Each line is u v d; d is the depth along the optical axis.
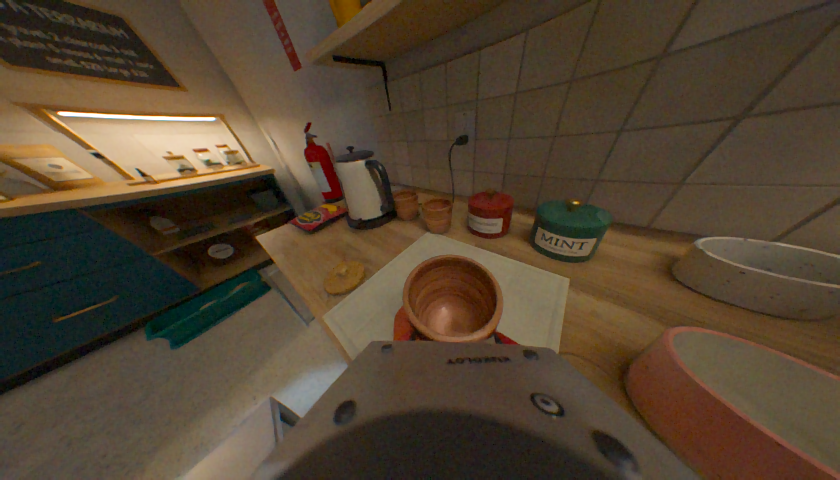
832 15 0.290
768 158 0.339
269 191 1.827
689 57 0.332
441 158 0.693
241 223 1.697
